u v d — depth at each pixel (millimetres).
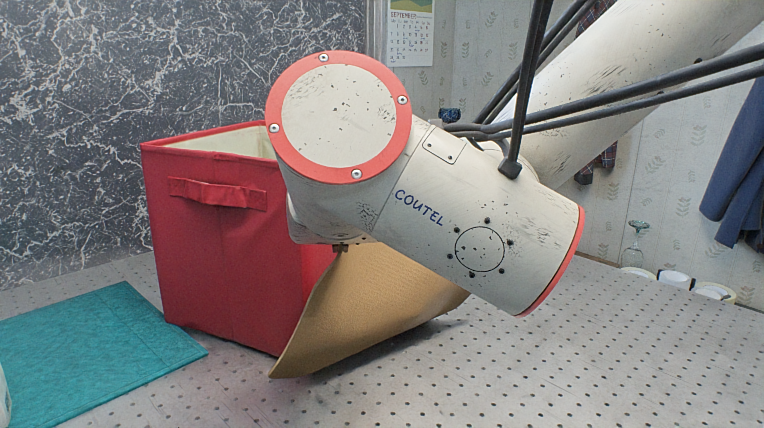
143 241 985
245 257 621
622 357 665
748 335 713
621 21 305
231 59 1023
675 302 814
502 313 780
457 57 2304
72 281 865
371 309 614
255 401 577
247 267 625
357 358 663
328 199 274
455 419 553
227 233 623
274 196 570
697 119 1603
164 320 739
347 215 279
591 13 1711
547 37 278
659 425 539
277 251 594
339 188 253
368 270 611
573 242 254
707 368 643
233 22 1005
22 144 793
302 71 260
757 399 576
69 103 829
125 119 903
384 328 634
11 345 662
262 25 1053
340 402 578
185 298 692
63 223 869
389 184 258
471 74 2265
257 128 871
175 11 917
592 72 312
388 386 608
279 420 548
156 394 584
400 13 2012
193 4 938
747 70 160
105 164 897
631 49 300
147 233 987
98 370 617
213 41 985
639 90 198
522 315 273
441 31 2222
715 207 1507
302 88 257
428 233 261
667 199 1735
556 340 707
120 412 551
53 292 823
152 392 587
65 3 786
